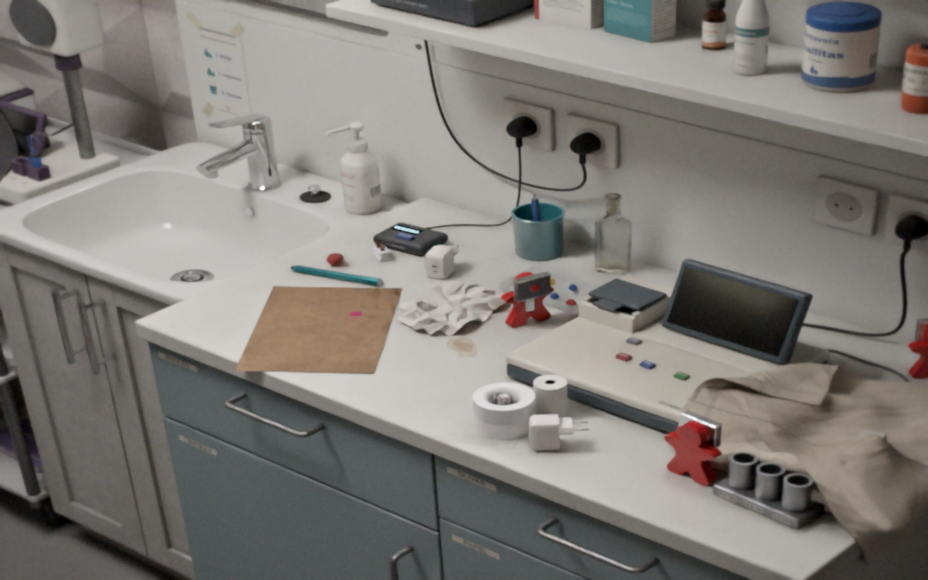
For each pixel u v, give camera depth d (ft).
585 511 7.020
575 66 7.457
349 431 7.818
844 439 7.173
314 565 8.620
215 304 8.498
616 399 7.414
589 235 8.905
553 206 8.813
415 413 7.563
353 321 8.299
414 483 7.721
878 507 6.792
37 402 10.277
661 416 7.301
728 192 8.193
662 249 8.645
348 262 8.853
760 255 8.277
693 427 6.892
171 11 10.297
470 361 7.942
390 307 8.406
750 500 6.830
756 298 7.550
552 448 7.256
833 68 6.980
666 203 8.468
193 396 8.478
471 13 7.801
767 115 6.973
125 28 10.582
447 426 7.463
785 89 7.099
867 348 7.939
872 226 7.754
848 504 6.824
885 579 7.088
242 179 9.938
